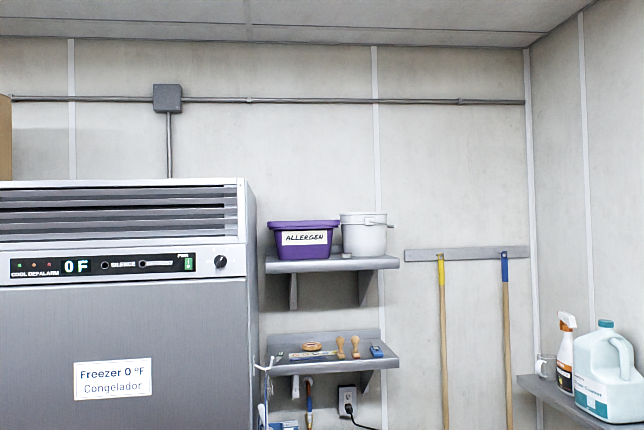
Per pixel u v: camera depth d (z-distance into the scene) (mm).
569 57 1634
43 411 911
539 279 1849
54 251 927
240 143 1742
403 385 1797
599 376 1307
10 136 1392
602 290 1499
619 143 1411
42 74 1659
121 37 1684
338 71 1797
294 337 1736
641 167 1330
